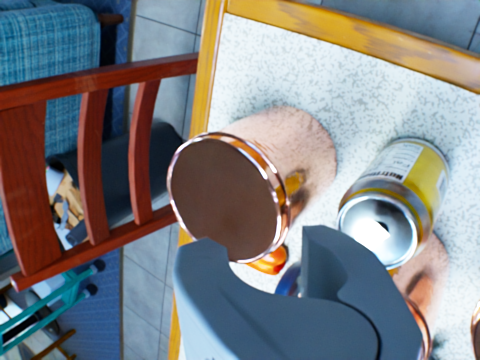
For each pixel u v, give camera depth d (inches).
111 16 56.62
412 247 10.10
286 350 4.85
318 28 14.08
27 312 72.57
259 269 18.40
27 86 21.79
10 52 43.59
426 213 10.04
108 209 47.12
